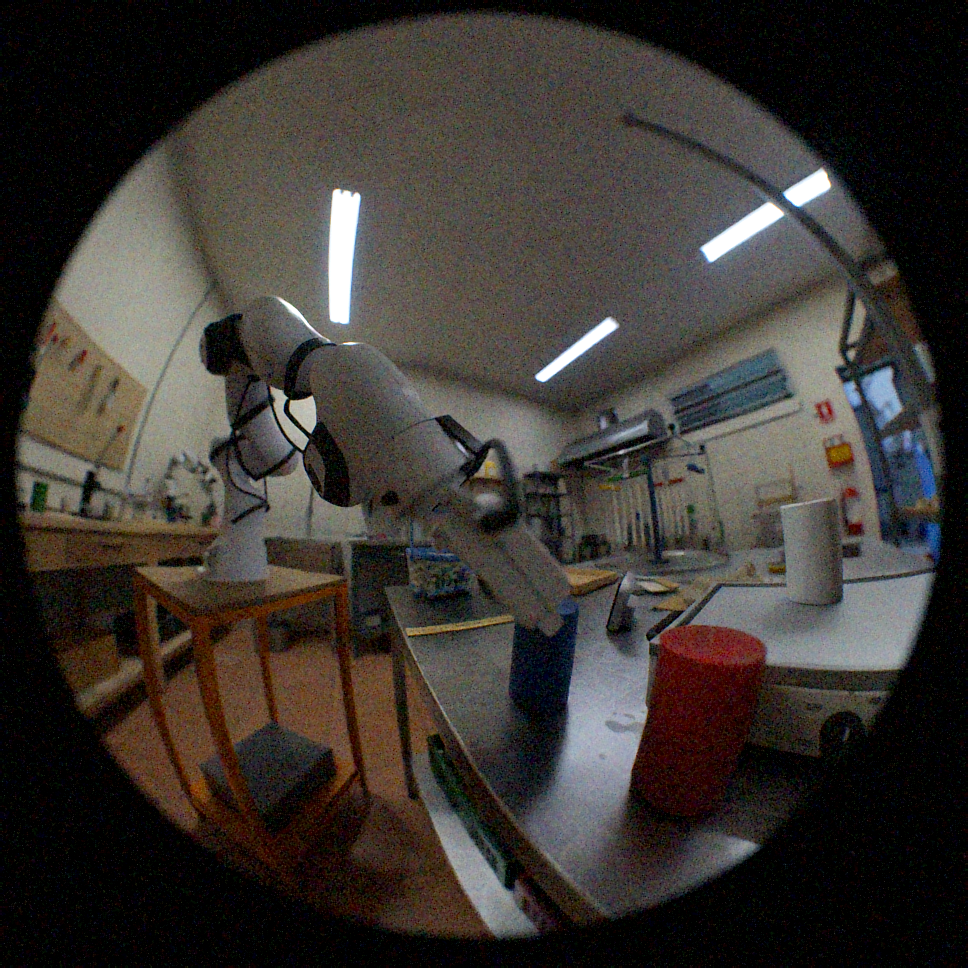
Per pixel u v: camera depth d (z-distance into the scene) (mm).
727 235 922
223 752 158
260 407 438
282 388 292
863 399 288
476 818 245
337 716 796
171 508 882
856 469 801
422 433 178
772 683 65
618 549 3059
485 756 116
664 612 343
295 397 311
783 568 344
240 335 272
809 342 1082
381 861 197
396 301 1881
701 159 533
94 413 445
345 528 2095
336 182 837
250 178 602
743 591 194
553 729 139
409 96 442
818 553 108
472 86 417
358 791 427
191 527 1012
